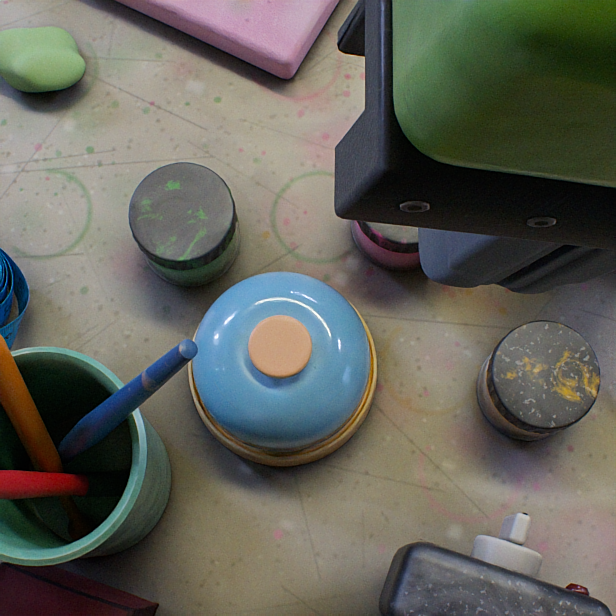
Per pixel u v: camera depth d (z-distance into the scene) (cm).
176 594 36.9
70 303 39.8
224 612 36.7
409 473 38.0
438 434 38.4
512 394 35.2
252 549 37.3
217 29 41.1
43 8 43.3
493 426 38.5
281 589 36.9
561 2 8.1
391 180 11.3
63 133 41.7
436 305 39.7
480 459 38.2
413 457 38.2
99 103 42.1
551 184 11.5
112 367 39.1
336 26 43.0
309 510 37.7
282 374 33.9
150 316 39.7
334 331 35.1
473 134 9.8
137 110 42.0
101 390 32.7
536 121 9.4
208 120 41.9
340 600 36.8
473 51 8.8
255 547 37.4
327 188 41.0
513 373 35.4
